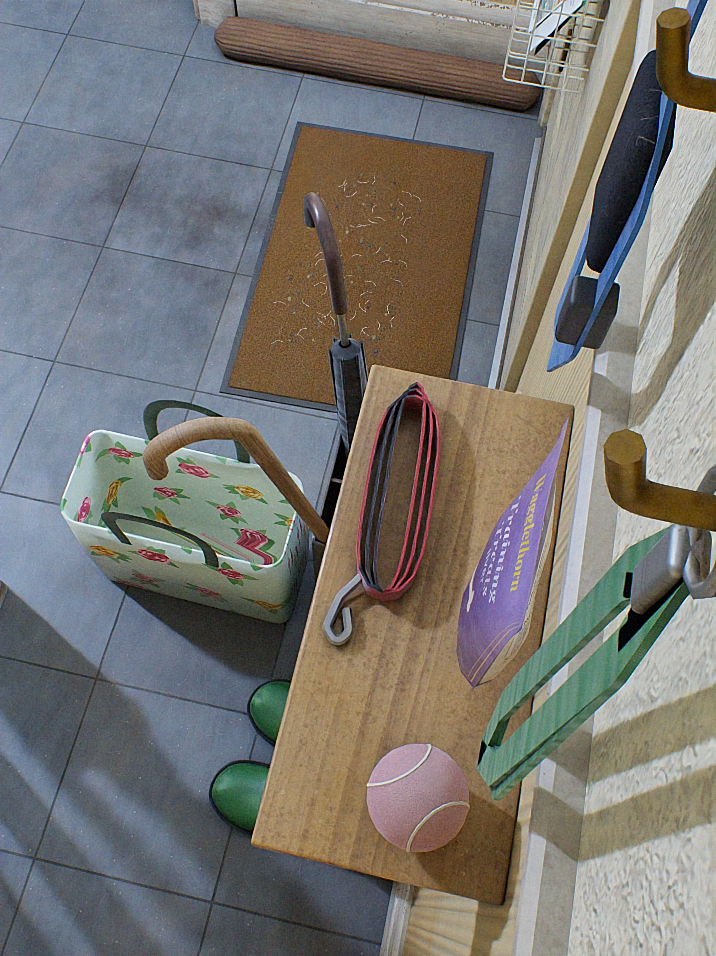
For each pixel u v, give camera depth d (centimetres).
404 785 56.1
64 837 151.1
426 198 207.9
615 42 84.4
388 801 56.2
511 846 60.8
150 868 149.4
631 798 37.0
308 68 221.4
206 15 227.5
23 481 177.3
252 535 172.6
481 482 71.7
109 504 163.4
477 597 58.7
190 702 160.6
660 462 43.7
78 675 162.1
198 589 157.4
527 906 42.8
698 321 42.3
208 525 173.3
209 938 145.4
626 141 39.0
